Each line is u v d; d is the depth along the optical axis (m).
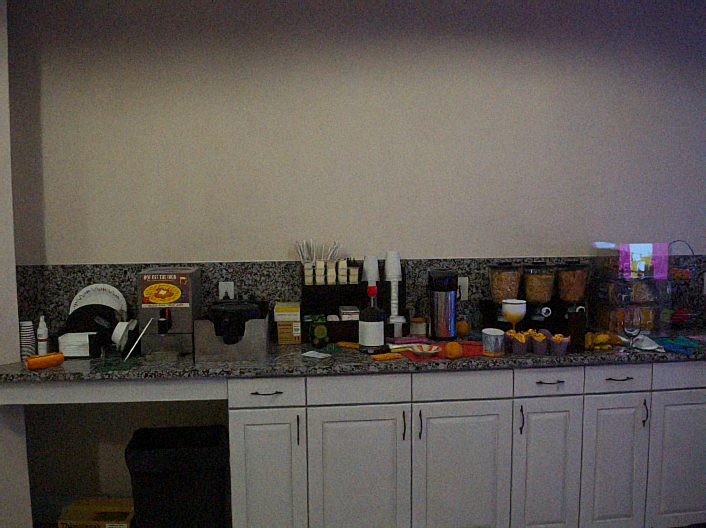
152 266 3.004
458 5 3.067
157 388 2.460
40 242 2.961
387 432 2.550
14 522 2.562
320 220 3.084
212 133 3.001
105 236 2.989
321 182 3.070
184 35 2.952
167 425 3.089
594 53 3.153
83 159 2.951
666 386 2.656
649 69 3.188
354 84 3.048
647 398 2.652
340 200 3.086
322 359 2.593
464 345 2.816
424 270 3.135
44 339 2.607
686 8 3.183
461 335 3.039
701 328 3.153
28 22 2.877
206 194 3.021
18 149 2.918
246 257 3.063
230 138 3.011
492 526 2.632
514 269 2.965
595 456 2.656
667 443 2.680
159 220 3.009
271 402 2.494
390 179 3.102
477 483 2.606
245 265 3.047
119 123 2.955
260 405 2.490
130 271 2.995
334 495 2.550
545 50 3.127
